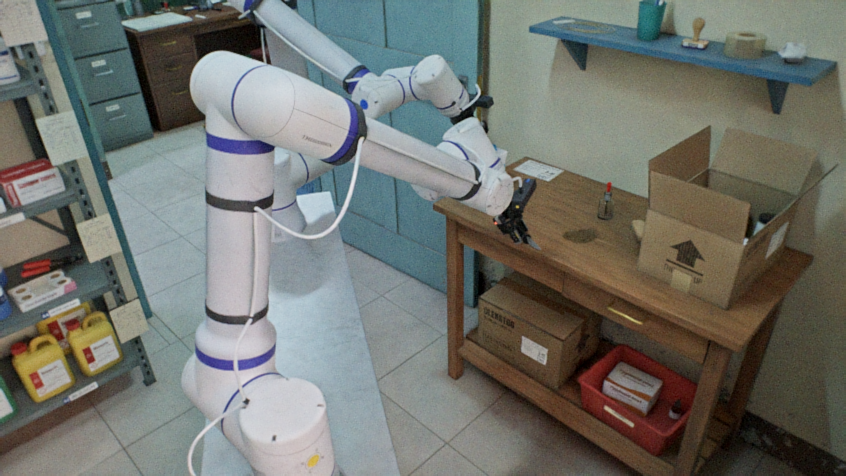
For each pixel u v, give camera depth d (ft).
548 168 7.245
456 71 7.395
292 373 5.218
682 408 6.659
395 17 7.744
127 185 12.912
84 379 7.421
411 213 9.163
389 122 8.611
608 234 5.969
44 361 6.965
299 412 3.634
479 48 7.085
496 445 6.991
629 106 6.343
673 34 5.717
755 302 5.022
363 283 9.719
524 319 6.901
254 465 3.661
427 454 6.911
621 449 6.276
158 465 6.883
